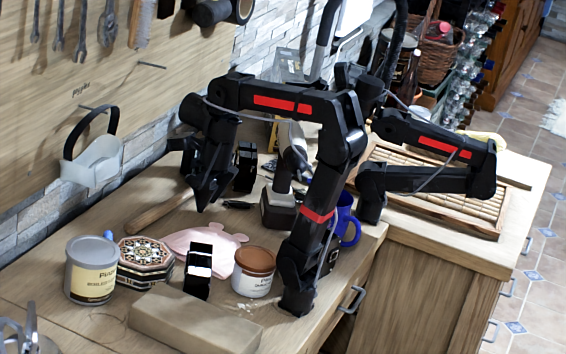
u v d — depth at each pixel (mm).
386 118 2103
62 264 1831
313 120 1681
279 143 2072
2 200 1653
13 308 1677
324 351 2567
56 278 1786
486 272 2194
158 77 2090
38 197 1849
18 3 1491
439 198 2386
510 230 2336
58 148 1780
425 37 3990
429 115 2781
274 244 2058
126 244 1848
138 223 1979
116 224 2002
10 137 1608
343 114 1714
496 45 5461
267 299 1867
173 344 1666
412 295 2326
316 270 1848
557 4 7281
